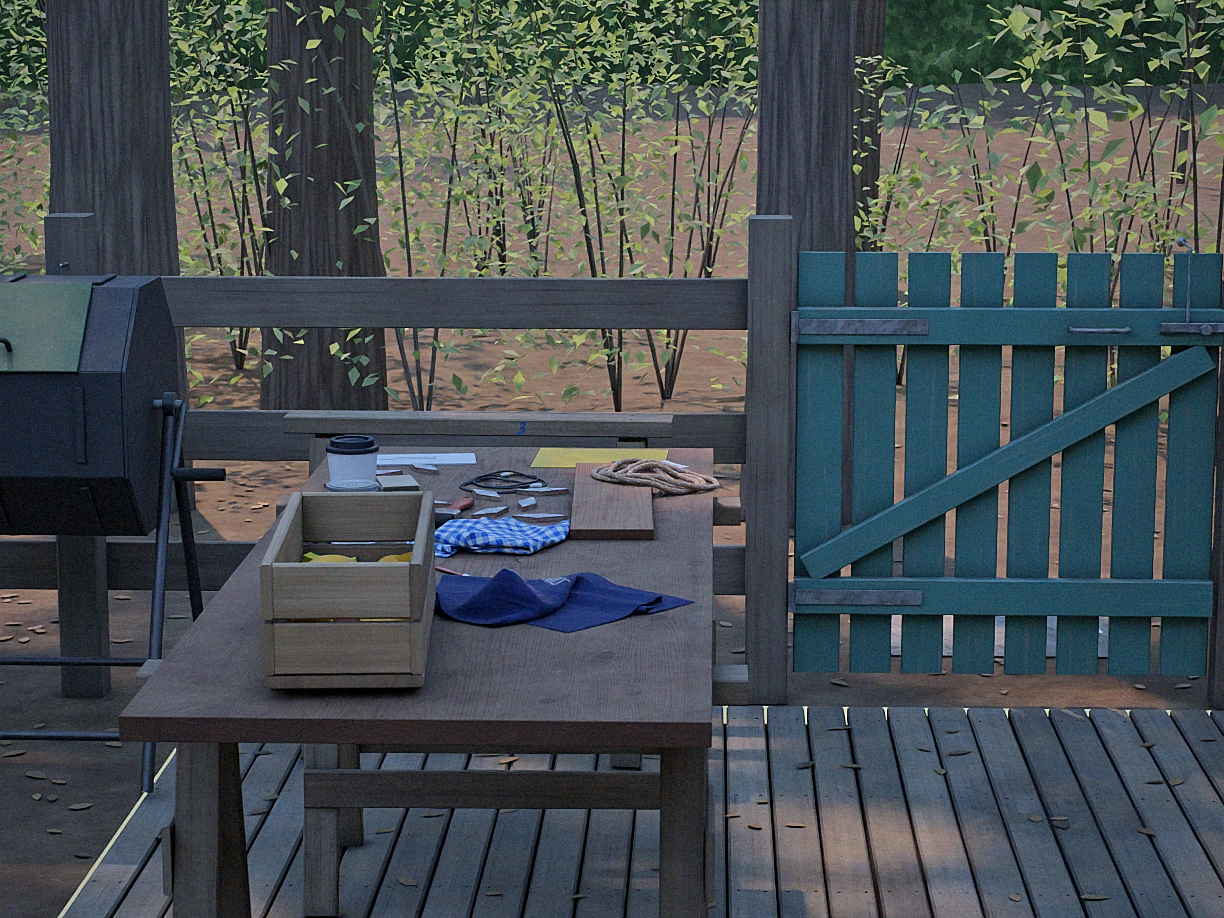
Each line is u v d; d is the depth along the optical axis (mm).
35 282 5853
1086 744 6099
